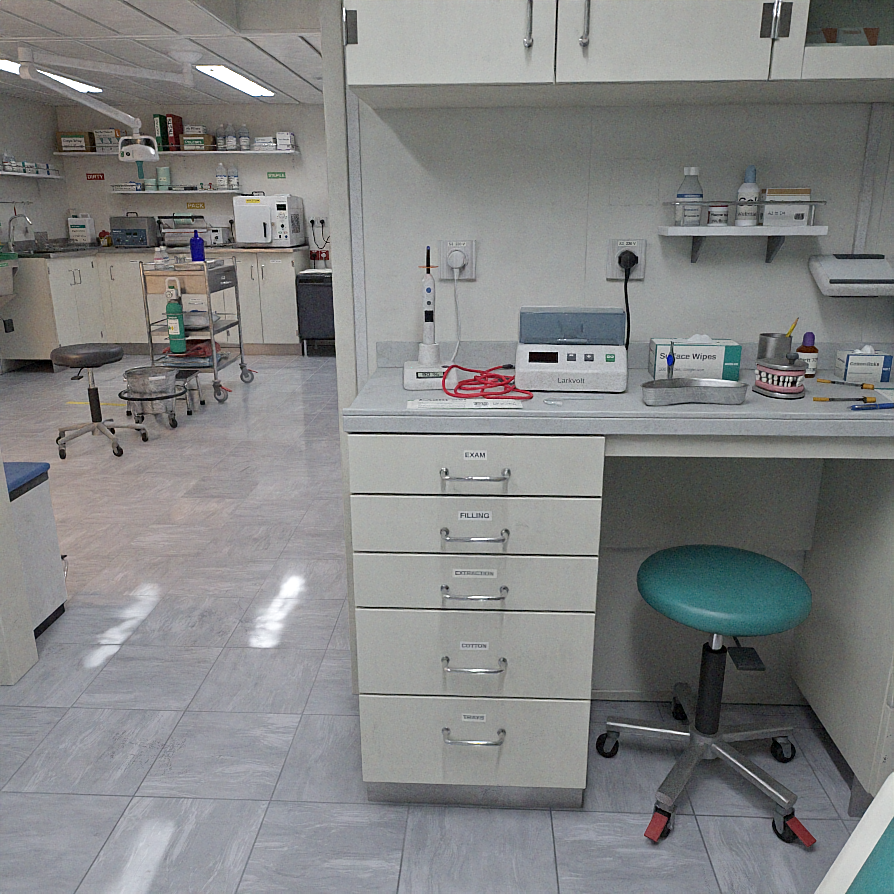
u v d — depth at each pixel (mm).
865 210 1633
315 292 6577
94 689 2080
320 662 2200
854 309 1710
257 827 1612
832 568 1724
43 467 2334
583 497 1393
